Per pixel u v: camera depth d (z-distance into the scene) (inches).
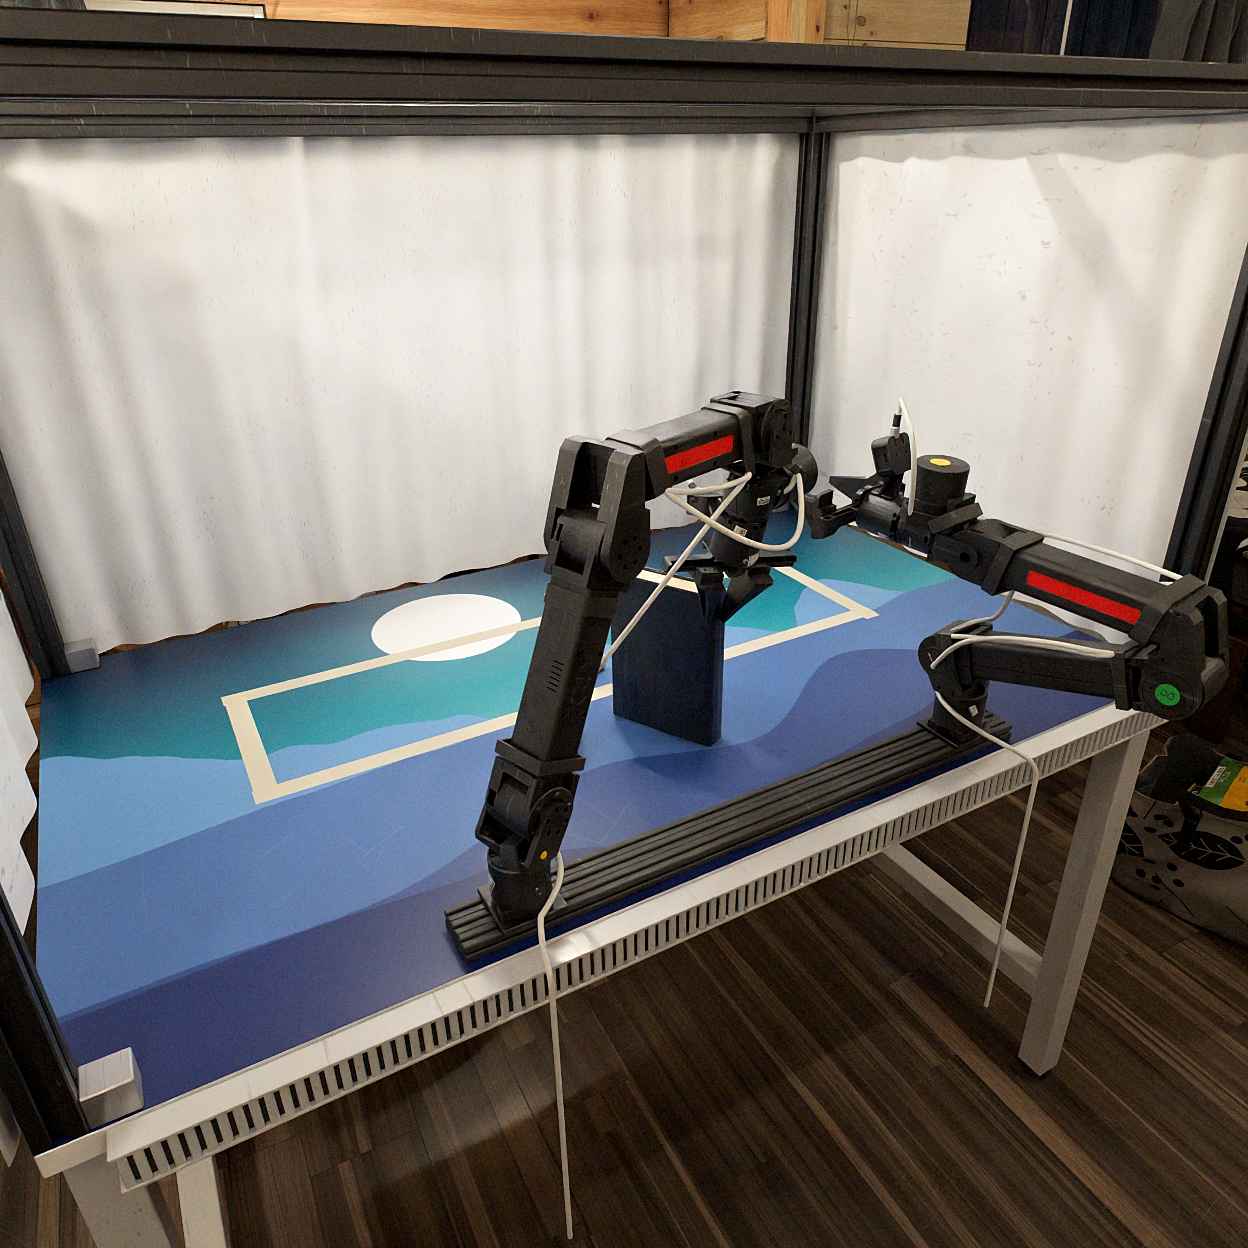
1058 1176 61.50
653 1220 59.40
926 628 58.91
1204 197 46.69
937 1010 73.53
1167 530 52.21
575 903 36.65
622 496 31.61
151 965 35.17
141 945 36.08
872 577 66.10
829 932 81.08
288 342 56.36
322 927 36.77
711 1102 66.73
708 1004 74.42
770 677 53.73
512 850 34.47
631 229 64.19
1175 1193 60.37
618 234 63.96
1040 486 58.93
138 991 34.08
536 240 61.36
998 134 55.86
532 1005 35.21
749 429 36.83
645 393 70.15
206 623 60.42
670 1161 62.87
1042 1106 66.01
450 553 67.44
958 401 63.34
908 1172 61.91
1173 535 49.85
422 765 46.50
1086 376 54.87
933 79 29.99
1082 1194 60.41
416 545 65.38
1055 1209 59.59
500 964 35.08
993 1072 68.51
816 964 77.91
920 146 60.87
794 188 69.75
